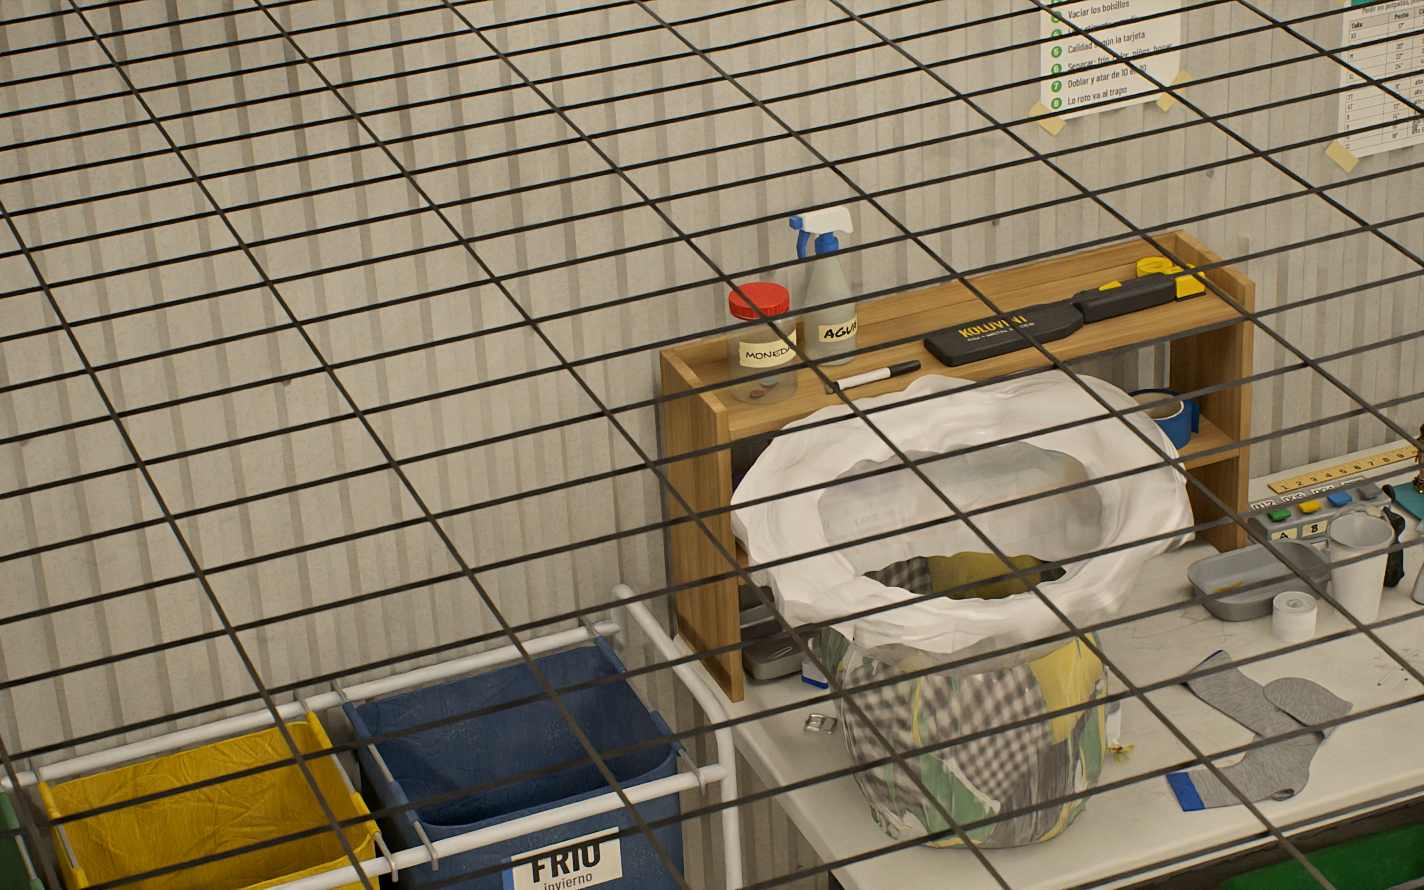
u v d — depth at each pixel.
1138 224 4.521
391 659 1.271
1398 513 4.670
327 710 4.342
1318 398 4.800
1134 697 4.279
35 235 3.883
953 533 4.099
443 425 4.217
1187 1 4.389
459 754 4.353
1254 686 4.283
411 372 4.178
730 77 1.786
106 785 4.156
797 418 4.147
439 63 4.000
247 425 4.103
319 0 3.901
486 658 4.336
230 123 3.925
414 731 1.227
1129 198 4.495
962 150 4.349
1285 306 1.503
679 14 4.096
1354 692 4.264
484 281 1.564
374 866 3.930
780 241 4.298
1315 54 1.764
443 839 4.008
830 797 4.109
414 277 4.119
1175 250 4.508
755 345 4.120
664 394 4.276
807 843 4.783
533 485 4.329
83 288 3.945
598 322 4.242
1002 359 4.250
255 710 4.312
